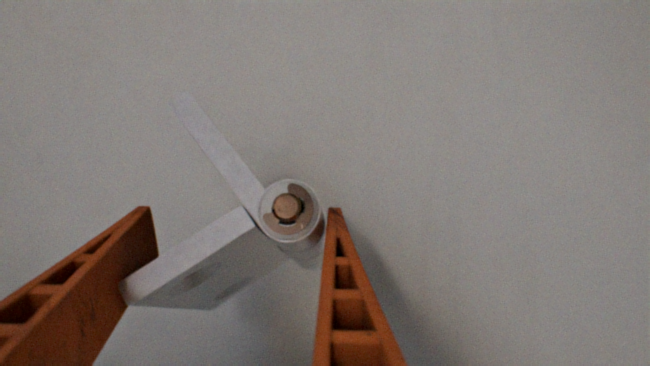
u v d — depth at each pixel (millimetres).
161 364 237
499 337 233
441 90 270
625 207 247
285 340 237
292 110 270
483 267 242
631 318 233
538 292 238
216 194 259
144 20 291
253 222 135
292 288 244
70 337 109
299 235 130
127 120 273
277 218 128
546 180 253
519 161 256
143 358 238
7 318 104
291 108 271
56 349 104
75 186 264
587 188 251
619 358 228
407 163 259
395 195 254
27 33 292
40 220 260
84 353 115
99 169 266
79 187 264
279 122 269
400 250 246
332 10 287
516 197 251
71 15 294
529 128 261
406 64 275
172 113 273
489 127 262
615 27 275
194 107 144
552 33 276
